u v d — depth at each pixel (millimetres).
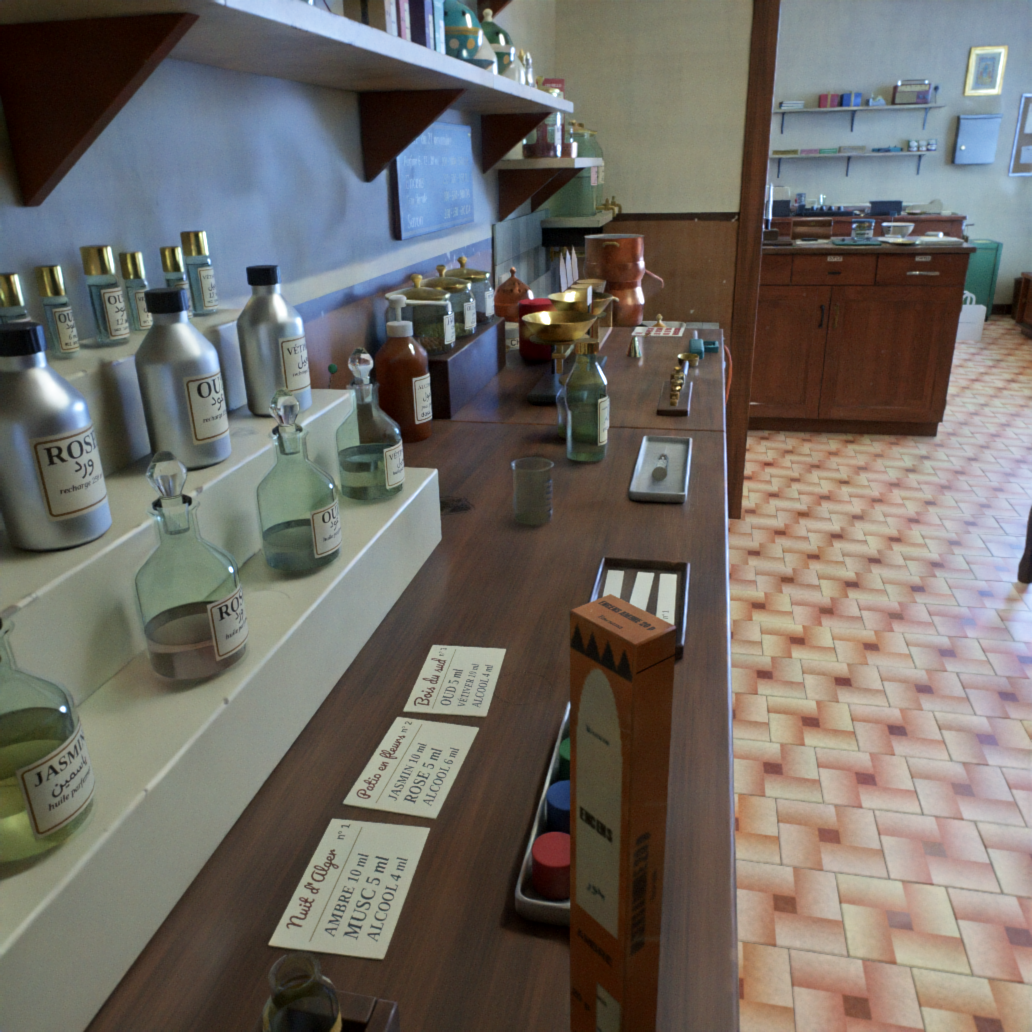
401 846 544
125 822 454
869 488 3655
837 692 2274
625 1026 378
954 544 3114
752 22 2773
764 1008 1436
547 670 731
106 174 808
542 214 2794
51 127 680
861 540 3165
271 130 1101
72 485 549
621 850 345
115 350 733
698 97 2882
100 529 573
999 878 1681
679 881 514
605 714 331
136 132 847
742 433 3248
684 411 1435
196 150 945
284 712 626
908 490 3624
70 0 574
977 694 2252
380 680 722
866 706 2214
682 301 3131
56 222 751
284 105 1130
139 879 469
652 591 851
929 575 2891
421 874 524
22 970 388
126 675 579
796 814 1857
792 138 7289
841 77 7056
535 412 1484
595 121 2974
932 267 3980
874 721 2155
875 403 4256
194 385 680
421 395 1317
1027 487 3625
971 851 1747
